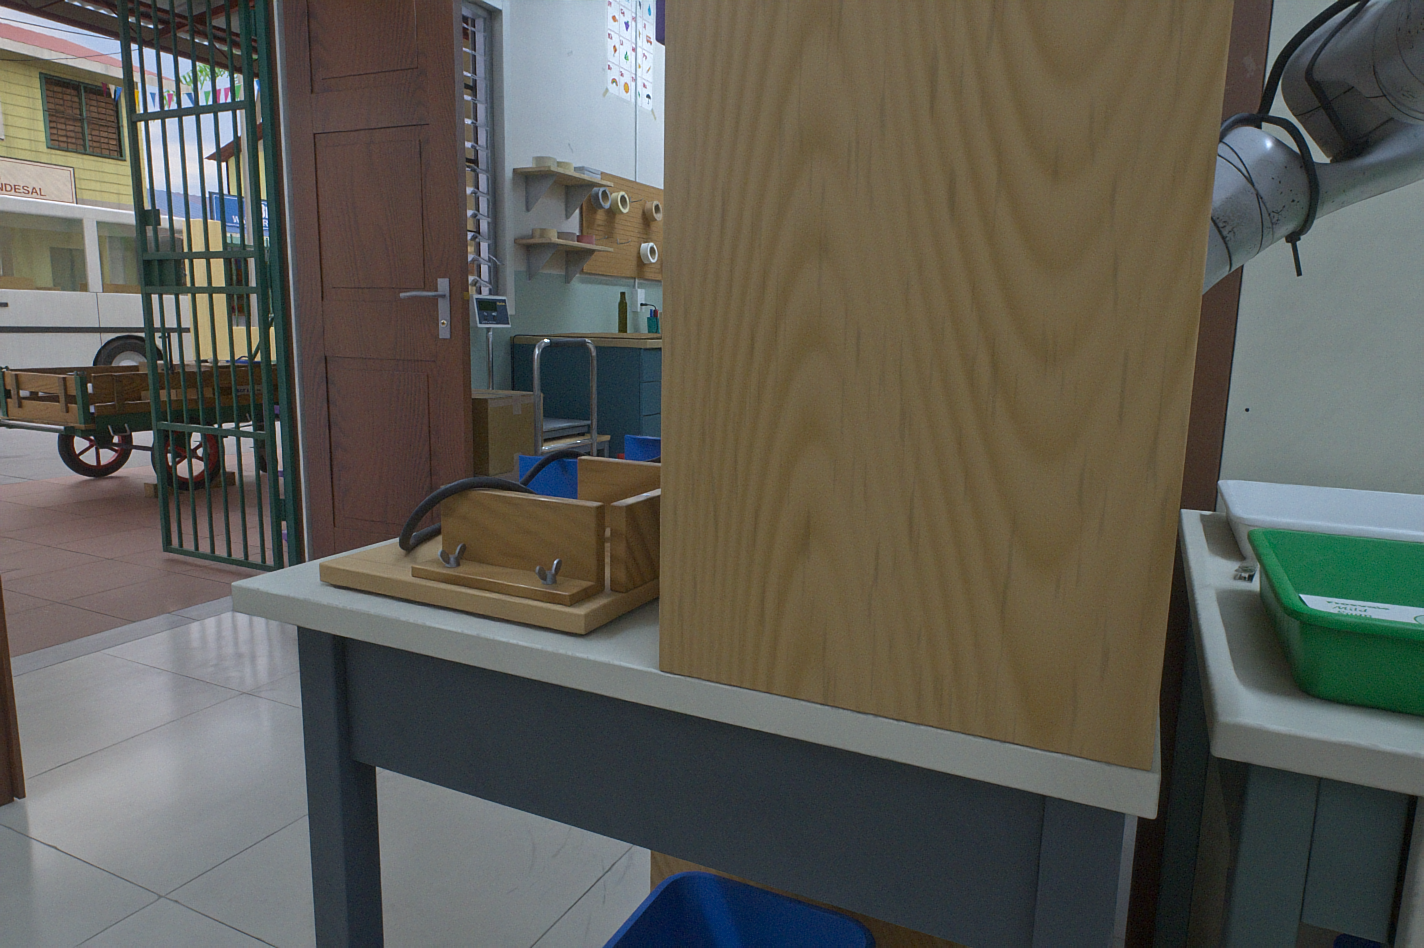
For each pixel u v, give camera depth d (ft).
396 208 9.050
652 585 1.997
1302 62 1.635
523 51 12.746
